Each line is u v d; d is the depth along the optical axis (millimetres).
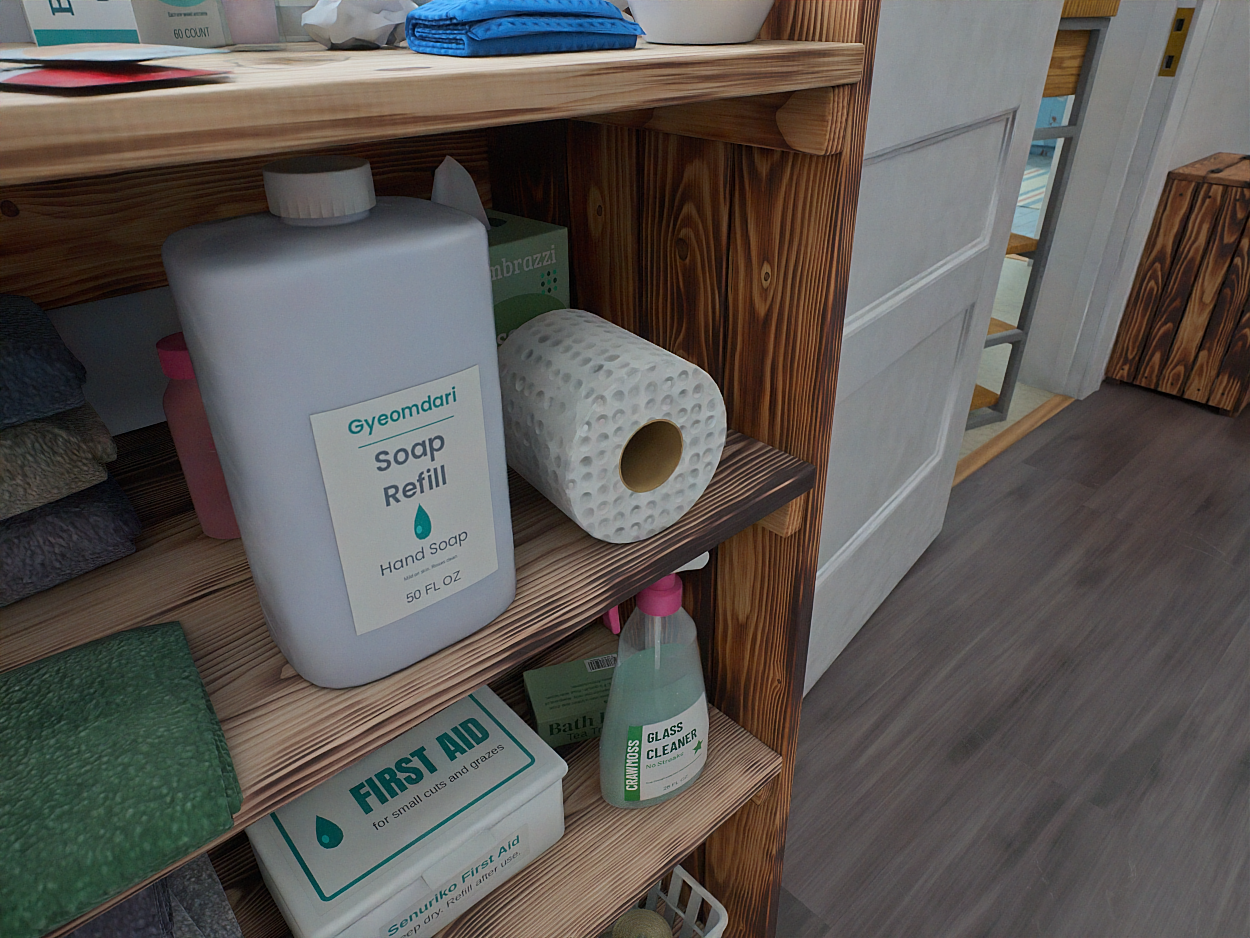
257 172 581
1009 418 2208
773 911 800
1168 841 1108
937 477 1558
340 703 368
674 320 606
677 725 615
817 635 1274
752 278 538
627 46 389
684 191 556
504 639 404
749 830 766
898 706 1319
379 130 270
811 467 550
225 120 238
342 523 332
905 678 1373
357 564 344
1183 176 2092
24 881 271
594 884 590
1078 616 1507
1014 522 1775
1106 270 2138
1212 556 1665
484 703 633
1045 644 1443
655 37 422
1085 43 1755
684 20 405
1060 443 2084
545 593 435
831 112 438
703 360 598
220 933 517
